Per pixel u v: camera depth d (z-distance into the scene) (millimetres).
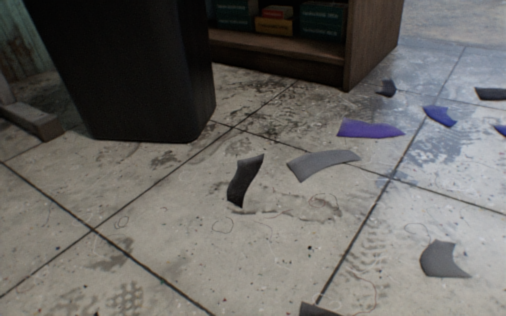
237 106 948
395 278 476
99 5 619
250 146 778
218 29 1262
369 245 526
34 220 624
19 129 929
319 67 1011
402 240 529
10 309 475
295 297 463
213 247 545
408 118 832
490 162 671
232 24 1240
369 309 441
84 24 649
